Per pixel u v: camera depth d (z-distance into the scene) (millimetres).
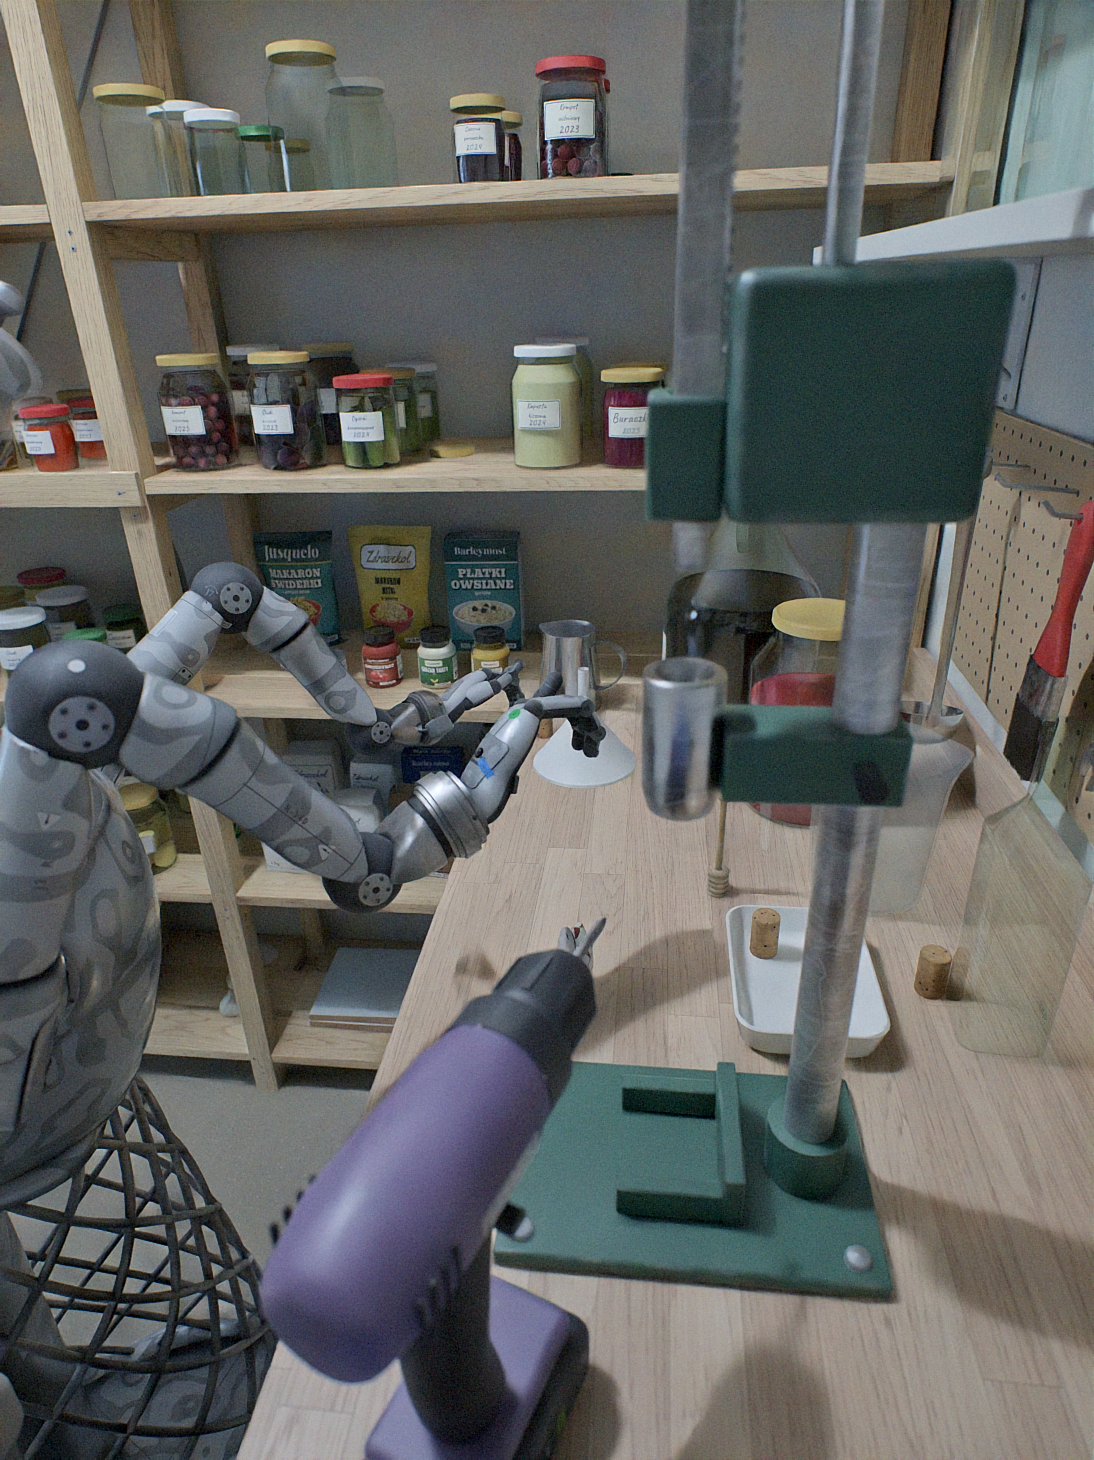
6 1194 692
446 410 1512
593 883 867
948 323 330
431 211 1146
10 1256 862
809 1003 500
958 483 353
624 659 1167
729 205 339
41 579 1638
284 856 583
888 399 343
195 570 1693
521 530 1587
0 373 540
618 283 1398
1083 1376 468
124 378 1206
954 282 324
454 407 1508
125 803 1555
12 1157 682
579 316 1425
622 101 1295
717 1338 491
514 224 1379
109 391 1204
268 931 2066
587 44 1270
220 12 1303
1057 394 842
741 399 350
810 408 348
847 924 469
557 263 1396
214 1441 1074
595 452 1339
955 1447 442
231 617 903
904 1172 578
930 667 1162
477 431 1521
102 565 1710
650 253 1375
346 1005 1783
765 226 1342
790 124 1284
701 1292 514
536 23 1266
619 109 1299
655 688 424
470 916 828
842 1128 550
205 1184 962
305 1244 292
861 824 442
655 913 823
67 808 496
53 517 1679
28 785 484
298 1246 292
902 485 356
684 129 330
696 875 874
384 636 1403
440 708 1055
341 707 988
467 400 1501
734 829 945
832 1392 465
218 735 524
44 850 498
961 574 904
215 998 1873
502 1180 334
